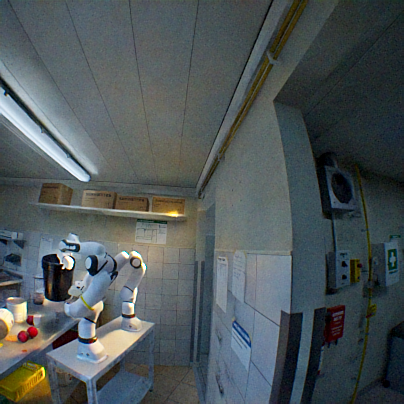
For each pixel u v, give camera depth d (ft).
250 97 2.130
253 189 2.207
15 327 2.523
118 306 6.312
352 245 3.910
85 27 1.554
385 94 1.924
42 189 6.060
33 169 6.055
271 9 1.322
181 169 5.994
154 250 7.056
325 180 3.786
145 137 4.208
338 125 3.037
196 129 3.845
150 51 2.033
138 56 2.102
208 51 2.023
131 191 7.440
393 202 4.584
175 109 3.240
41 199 5.951
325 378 2.895
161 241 7.172
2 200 6.662
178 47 1.979
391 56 1.297
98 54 1.991
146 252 7.000
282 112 1.696
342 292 3.547
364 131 2.982
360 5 0.569
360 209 4.243
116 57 2.084
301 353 1.103
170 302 6.596
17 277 5.883
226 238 3.192
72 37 1.649
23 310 2.943
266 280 1.649
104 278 3.044
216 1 1.350
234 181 2.983
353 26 0.735
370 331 3.306
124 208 6.253
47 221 6.782
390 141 3.010
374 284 3.396
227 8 1.418
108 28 1.630
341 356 3.080
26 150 4.536
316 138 3.627
